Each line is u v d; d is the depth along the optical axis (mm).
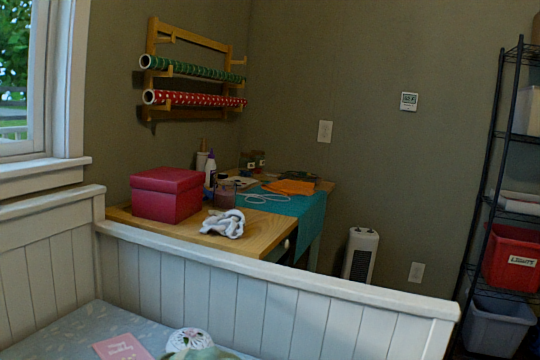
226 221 1046
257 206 1341
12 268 771
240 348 914
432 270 1810
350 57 1786
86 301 1027
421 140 1732
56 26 908
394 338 762
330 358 826
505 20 1488
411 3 1632
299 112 1929
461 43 1584
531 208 1333
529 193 1577
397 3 1656
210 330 938
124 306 1042
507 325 1442
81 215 964
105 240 1021
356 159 1864
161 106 1223
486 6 1508
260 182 1753
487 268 1503
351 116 1836
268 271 828
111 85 1095
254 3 1912
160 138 1390
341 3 1749
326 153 1912
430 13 1610
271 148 2019
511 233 1585
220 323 922
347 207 1922
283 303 846
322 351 831
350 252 1719
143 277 991
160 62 1151
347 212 1926
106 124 1108
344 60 1799
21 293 801
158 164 1406
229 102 1667
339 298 793
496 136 1597
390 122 1772
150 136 1330
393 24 1682
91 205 996
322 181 1917
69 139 963
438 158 1716
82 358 760
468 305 1460
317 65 1853
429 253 1803
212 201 1352
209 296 921
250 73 1989
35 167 849
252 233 1061
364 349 792
